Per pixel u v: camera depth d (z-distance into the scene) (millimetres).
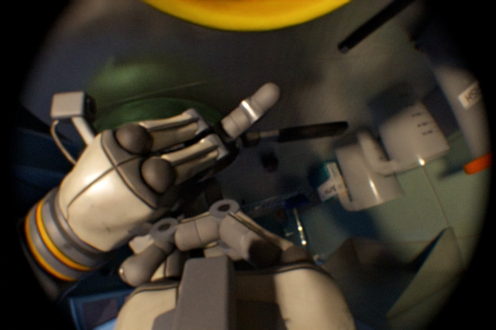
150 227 123
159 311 63
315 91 284
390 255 645
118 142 103
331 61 235
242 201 867
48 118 191
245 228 103
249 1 68
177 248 111
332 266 841
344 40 209
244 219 112
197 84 216
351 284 619
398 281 505
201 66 196
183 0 56
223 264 59
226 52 189
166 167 106
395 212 590
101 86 181
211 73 207
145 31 148
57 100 125
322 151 546
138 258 93
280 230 2297
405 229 560
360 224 793
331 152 577
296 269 73
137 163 102
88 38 137
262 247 92
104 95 191
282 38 190
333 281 76
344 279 693
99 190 91
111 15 128
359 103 350
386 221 638
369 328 348
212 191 172
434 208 451
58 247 102
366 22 191
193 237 111
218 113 234
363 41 215
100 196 91
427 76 318
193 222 113
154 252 98
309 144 472
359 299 488
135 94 203
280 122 340
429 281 366
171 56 176
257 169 540
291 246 91
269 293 65
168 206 129
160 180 103
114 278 2057
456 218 393
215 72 208
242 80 228
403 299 356
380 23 188
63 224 105
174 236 109
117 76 177
